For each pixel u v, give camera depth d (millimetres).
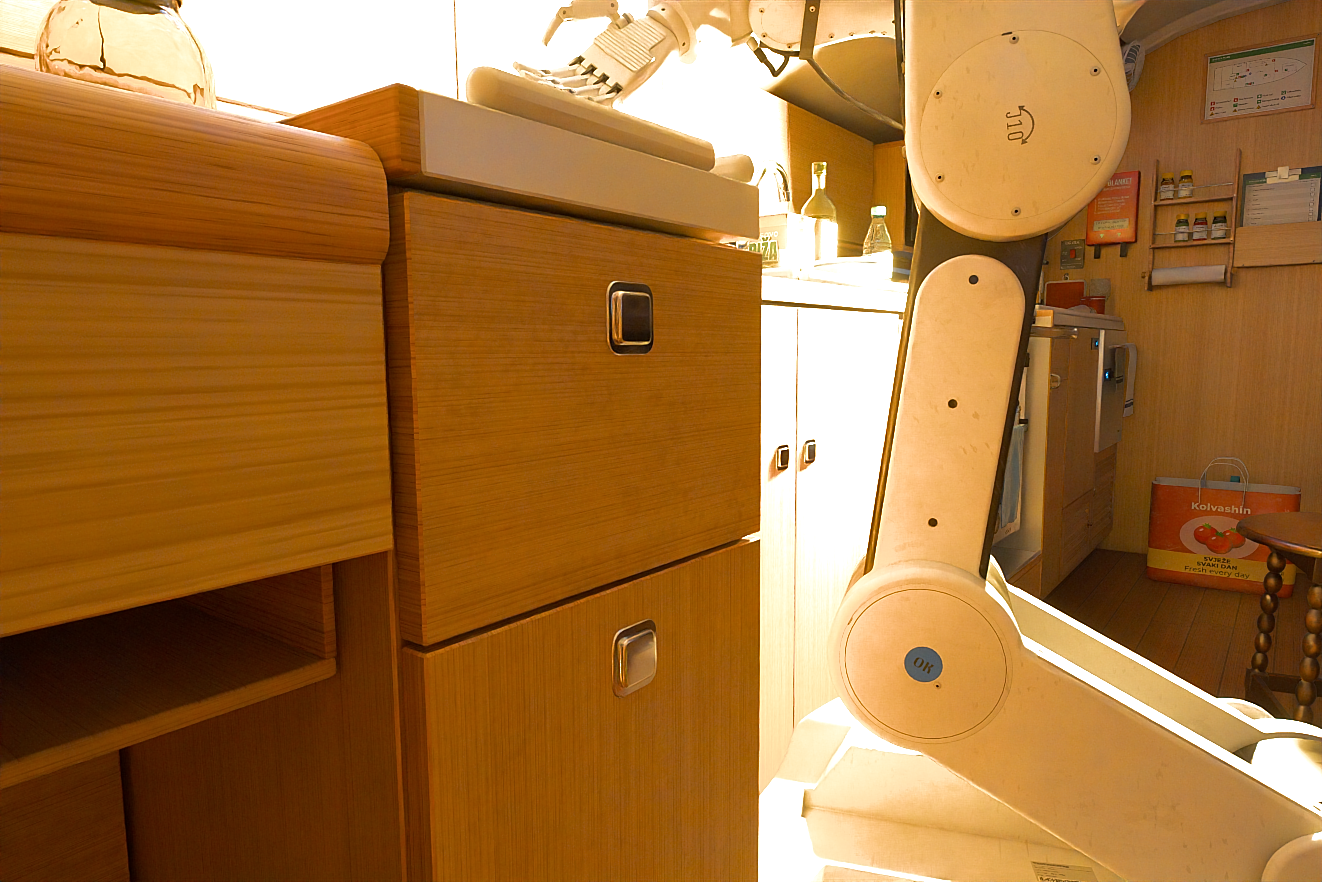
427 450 311
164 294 240
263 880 411
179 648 350
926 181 641
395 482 317
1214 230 3016
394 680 328
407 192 298
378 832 345
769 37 875
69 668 329
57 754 263
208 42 994
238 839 423
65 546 225
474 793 340
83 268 224
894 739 696
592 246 375
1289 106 2900
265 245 261
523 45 1385
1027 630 811
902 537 709
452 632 326
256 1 1035
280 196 261
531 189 341
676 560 456
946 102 631
